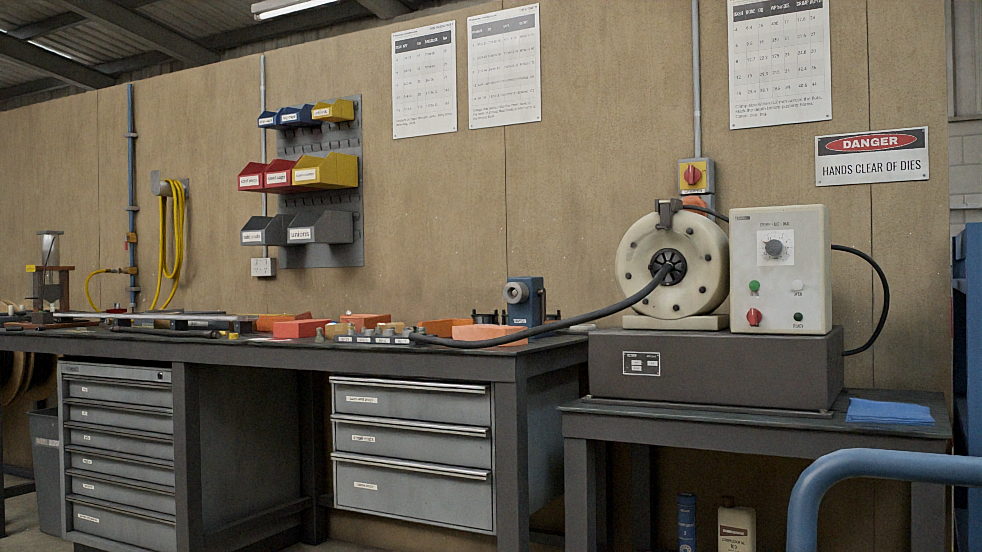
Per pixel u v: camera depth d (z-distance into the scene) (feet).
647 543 8.083
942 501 5.249
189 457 8.581
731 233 6.227
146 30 25.690
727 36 7.925
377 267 10.172
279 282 11.036
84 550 9.947
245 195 11.349
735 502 7.948
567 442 6.630
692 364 6.362
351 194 10.318
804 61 7.549
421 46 9.768
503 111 9.203
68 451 9.951
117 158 12.818
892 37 7.176
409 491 7.146
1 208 14.586
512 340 6.533
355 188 10.319
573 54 8.769
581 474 6.570
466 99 9.471
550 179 8.931
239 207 11.413
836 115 7.428
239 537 9.541
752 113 7.800
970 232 5.794
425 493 7.058
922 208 7.078
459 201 9.539
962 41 17.042
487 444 6.731
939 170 7.005
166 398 9.017
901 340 7.178
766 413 6.015
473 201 9.441
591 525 6.631
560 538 8.650
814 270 5.920
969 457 2.122
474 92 9.396
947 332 6.991
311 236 9.677
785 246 6.021
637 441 6.302
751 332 6.162
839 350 6.714
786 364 6.000
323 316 10.639
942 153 6.990
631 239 6.872
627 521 8.525
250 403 9.735
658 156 8.302
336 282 10.518
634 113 8.427
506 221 9.236
